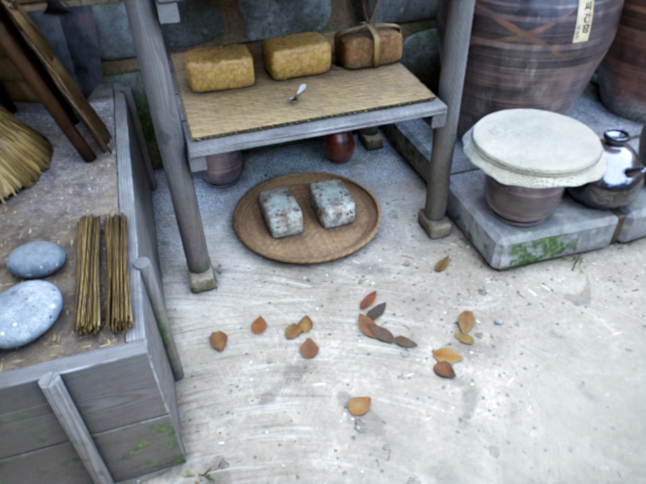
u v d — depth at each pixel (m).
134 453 1.112
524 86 1.624
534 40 1.518
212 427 1.252
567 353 1.383
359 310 1.512
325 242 1.723
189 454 1.204
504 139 1.477
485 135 1.495
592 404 1.271
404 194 1.920
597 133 1.964
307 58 1.535
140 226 1.325
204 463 1.187
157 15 1.151
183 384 1.343
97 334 0.989
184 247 1.519
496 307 1.507
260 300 1.551
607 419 1.241
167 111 1.256
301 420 1.260
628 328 1.439
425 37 2.067
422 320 1.478
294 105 1.446
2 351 0.965
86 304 1.006
